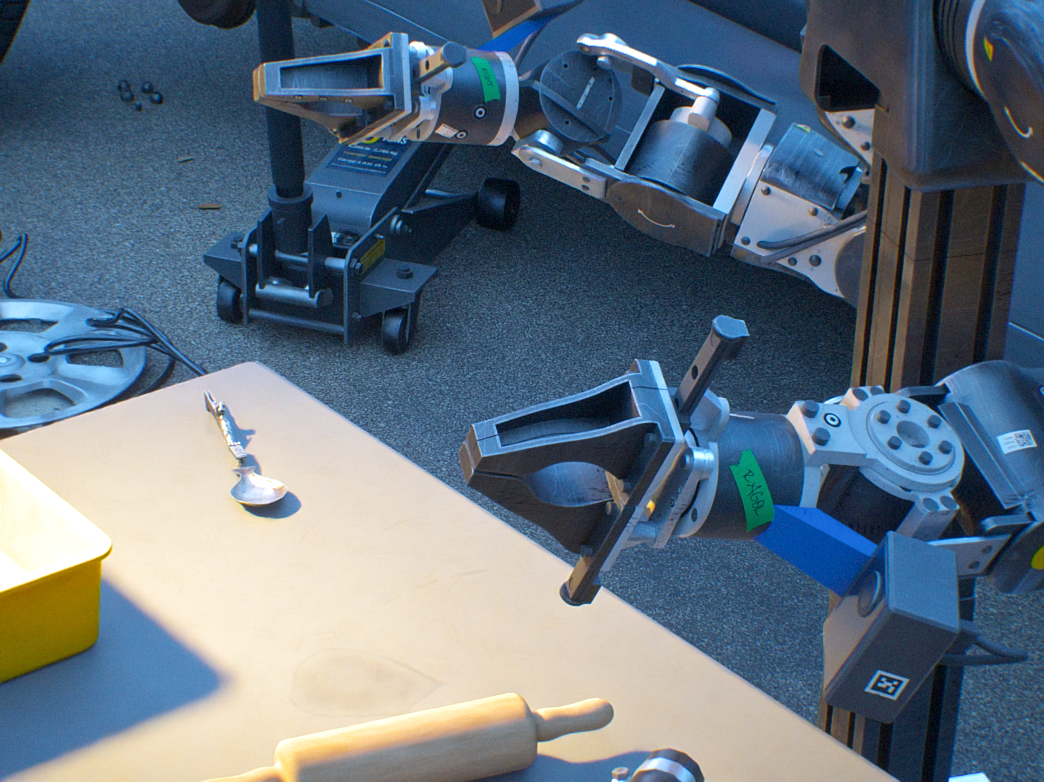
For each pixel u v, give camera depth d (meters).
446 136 1.427
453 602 1.481
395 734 1.289
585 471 1.037
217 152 4.076
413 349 3.441
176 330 3.477
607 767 1.336
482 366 3.399
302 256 3.364
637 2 3.055
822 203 1.408
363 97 1.382
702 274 3.689
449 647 1.438
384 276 3.405
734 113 1.470
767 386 3.365
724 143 1.458
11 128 4.150
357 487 1.603
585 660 1.429
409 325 3.404
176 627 1.450
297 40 4.579
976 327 1.307
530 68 3.288
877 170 1.295
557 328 3.512
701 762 1.343
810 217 1.413
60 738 1.349
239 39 4.576
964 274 1.278
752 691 1.405
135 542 1.535
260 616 1.463
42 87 4.327
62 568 1.374
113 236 3.762
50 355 3.304
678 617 2.839
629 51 1.437
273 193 3.297
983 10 1.119
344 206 3.455
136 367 3.314
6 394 3.248
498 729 1.303
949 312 1.286
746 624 2.829
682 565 2.942
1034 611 2.869
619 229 3.832
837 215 1.413
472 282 3.644
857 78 1.324
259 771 1.275
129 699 1.383
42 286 3.596
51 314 3.477
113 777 1.318
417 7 3.454
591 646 1.442
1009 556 1.089
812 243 1.408
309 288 3.332
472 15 3.352
